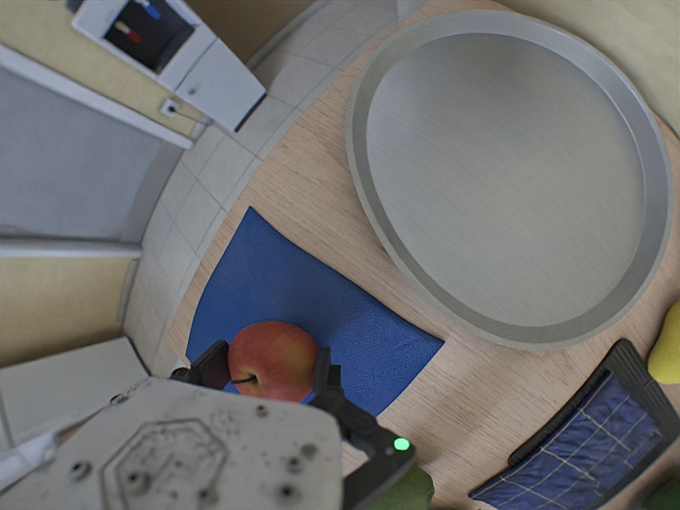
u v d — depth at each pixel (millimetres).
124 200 1018
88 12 209
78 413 668
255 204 190
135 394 59
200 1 532
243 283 190
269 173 186
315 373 112
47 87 334
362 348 164
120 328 1468
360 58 165
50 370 675
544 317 128
